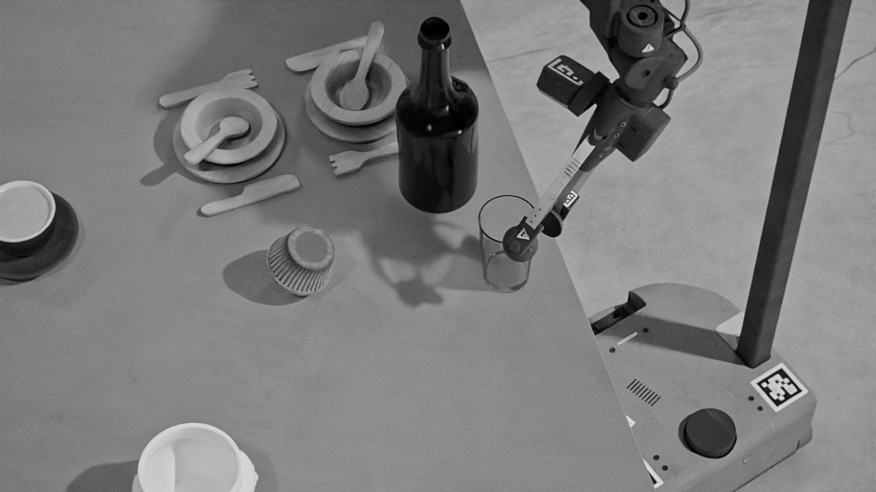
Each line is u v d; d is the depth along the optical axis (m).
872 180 3.247
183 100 2.411
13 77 2.443
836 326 3.081
